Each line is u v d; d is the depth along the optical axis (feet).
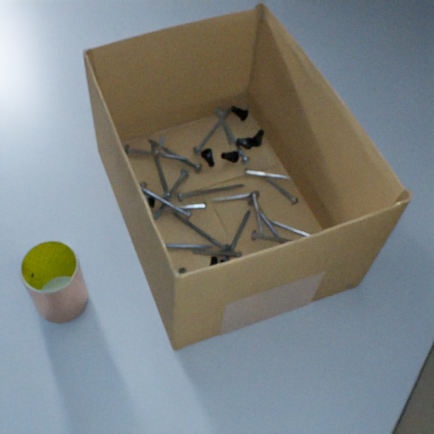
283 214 1.435
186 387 1.208
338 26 1.842
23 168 1.585
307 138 1.321
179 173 1.523
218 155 1.550
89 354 1.264
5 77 1.805
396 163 1.511
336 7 1.898
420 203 1.435
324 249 1.047
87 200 1.507
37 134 1.655
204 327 1.187
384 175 1.064
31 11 1.993
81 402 1.205
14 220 1.485
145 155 1.567
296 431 1.144
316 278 1.165
